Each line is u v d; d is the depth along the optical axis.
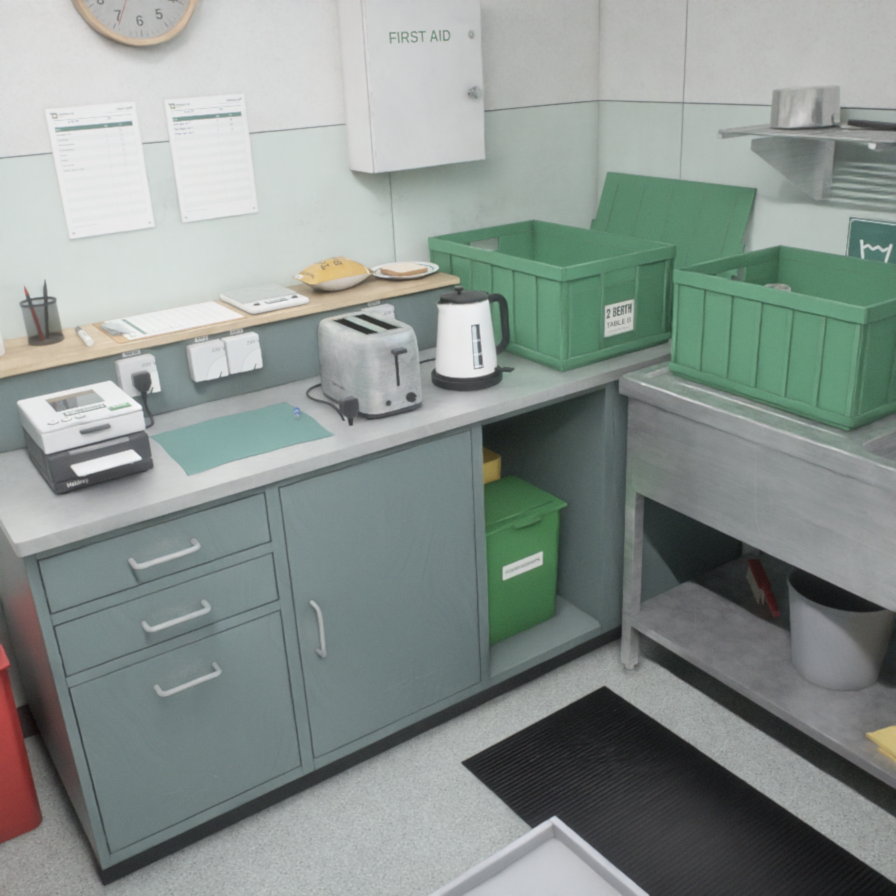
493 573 2.610
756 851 2.126
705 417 2.210
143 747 2.019
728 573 2.853
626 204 3.052
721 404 2.199
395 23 2.443
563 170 3.087
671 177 2.918
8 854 2.222
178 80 2.329
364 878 2.115
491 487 2.782
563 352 2.435
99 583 1.853
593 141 3.122
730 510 2.227
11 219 2.210
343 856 2.176
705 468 2.260
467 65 2.599
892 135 2.060
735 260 2.419
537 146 3.000
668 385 2.334
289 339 2.440
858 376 1.987
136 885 2.123
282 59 2.459
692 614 2.661
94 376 2.186
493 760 2.438
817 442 1.972
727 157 2.728
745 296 2.156
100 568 1.845
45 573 1.786
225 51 2.372
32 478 1.983
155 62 2.286
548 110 2.983
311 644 2.192
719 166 2.759
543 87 2.946
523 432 2.865
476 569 2.423
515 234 2.970
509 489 2.764
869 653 2.265
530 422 2.822
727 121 2.696
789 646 2.502
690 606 2.699
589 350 2.489
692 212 2.839
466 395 2.330
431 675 2.441
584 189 3.160
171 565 1.930
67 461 1.878
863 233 2.431
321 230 2.665
